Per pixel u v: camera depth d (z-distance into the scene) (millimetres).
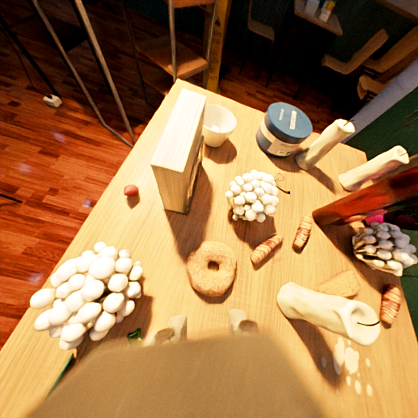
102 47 1795
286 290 239
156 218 254
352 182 366
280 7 1964
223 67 2184
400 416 223
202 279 209
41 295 137
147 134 317
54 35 843
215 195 297
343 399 215
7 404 151
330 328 162
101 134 1343
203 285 206
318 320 177
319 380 218
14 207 990
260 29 1919
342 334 151
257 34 1890
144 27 2165
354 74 2102
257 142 374
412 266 992
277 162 372
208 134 299
